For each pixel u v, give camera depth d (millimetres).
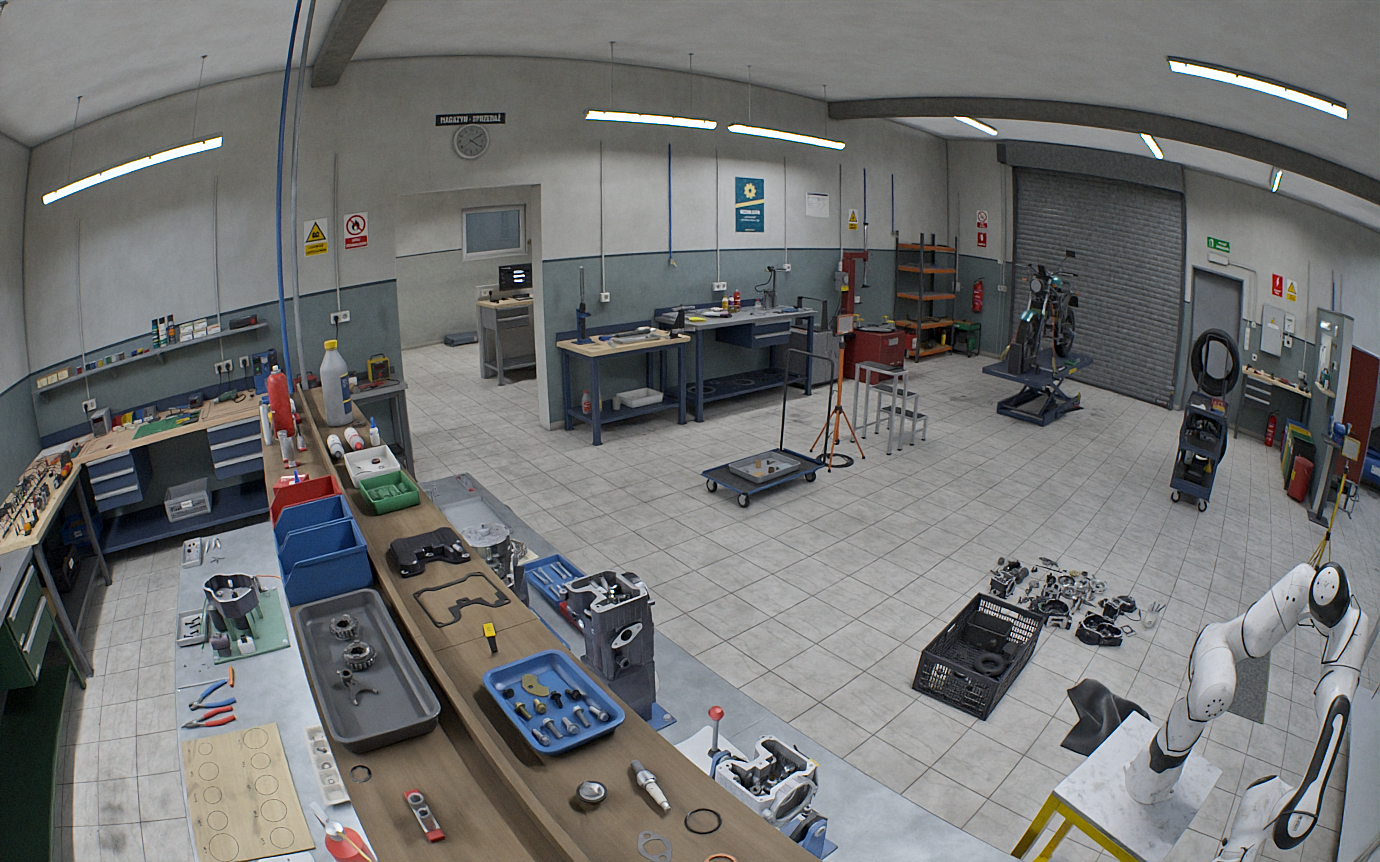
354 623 752
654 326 6242
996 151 7976
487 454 5273
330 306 4308
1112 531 3662
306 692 1208
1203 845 1114
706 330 6648
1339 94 1090
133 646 2258
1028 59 3573
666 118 4888
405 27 3281
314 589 821
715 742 983
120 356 3034
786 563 3610
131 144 2704
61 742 1314
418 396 7035
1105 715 1976
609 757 593
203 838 678
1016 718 2199
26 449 2352
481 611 843
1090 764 996
